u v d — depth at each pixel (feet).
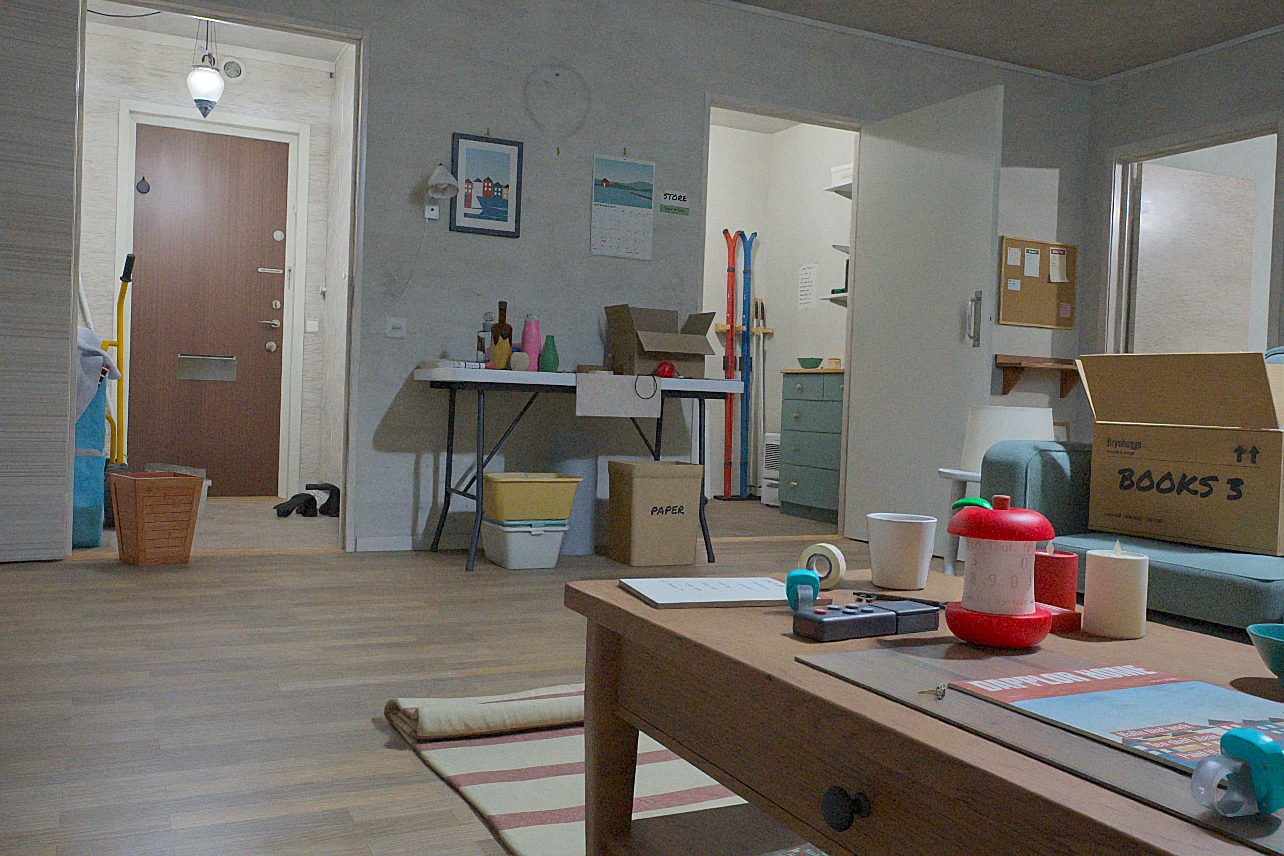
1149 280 19.669
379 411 14.561
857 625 3.531
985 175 15.348
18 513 12.514
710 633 3.537
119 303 16.340
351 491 14.399
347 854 5.083
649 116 16.135
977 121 15.508
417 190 14.678
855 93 17.724
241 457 20.421
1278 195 16.680
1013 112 19.202
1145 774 2.272
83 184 18.820
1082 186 19.985
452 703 7.098
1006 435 9.094
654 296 16.275
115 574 12.093
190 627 9.636
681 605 3.934
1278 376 7.268
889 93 18.020
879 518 4.527
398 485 14.707
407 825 5.448
